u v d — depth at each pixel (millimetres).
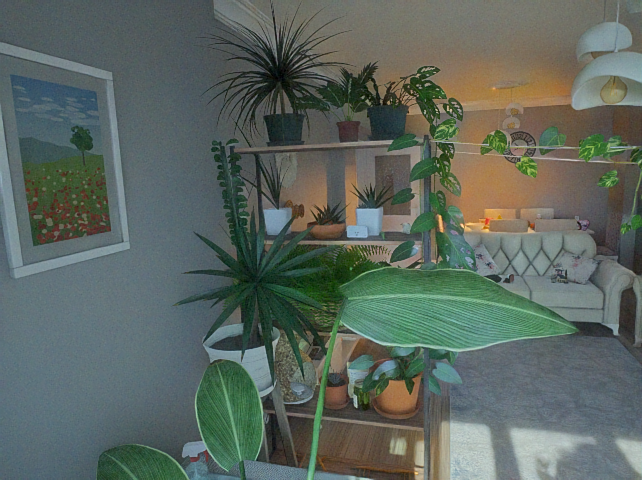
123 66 1580
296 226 3916
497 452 2655
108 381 1522
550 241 5060
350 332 2118
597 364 3746
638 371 3591
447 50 3947
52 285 1302
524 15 3073
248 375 1203
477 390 3398
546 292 4484
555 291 4463
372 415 2199
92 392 1453
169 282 1856
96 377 1469
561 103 6904
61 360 1334
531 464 2535
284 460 2557
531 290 4567
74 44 1370
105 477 1201
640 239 6207
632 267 6453
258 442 1054
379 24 3164
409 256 1897
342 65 4378
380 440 2837
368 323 1296
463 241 2178
